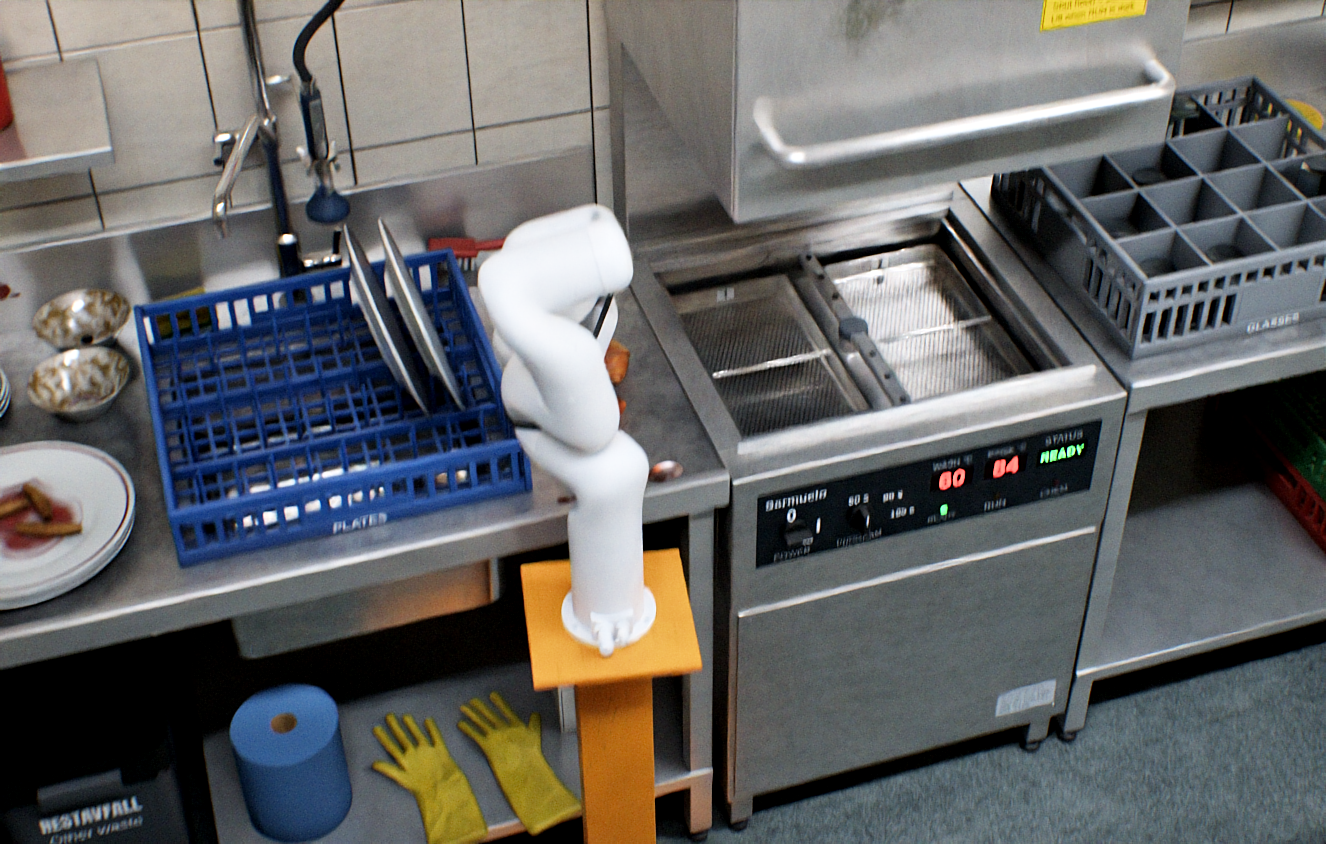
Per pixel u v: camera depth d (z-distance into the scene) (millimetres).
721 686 3009
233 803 3059
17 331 2957
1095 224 2906
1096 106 2383
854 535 2822
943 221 3219
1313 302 2934
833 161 2304
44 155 2524
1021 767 3357
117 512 2570
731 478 2680
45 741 3212
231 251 2992
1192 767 3355
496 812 3041
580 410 2159
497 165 3051
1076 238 2967
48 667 3120
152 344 2887
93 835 2845
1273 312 2918
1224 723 3434
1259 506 3596
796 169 2384
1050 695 3242
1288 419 3519
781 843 3232
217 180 2928
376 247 3074
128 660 3165
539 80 2999
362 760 3127
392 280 2627
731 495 2695
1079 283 2992
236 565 2544
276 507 2528
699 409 2799
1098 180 3123
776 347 3077
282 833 2978
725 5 2253
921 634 3024
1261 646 3582
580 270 2080
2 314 2932
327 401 2703
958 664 3105
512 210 3114
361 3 2819
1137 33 2421
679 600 2491
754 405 2960
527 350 2085
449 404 2790
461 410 2751
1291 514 3578
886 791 3317
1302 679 3516
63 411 2723
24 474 2647
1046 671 3195
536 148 3077
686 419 2778
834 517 2783
